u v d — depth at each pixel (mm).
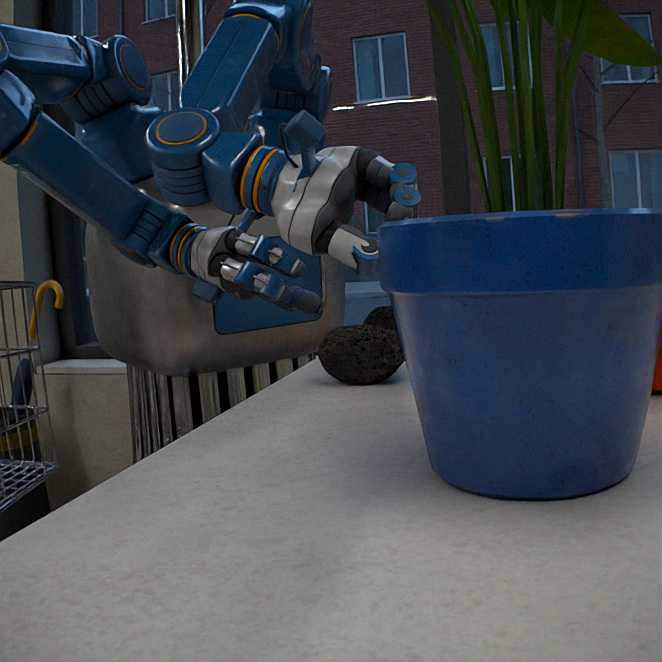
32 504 1598
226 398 981
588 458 241
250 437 369
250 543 232
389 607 183
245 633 173
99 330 1031
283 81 951
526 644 157
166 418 963
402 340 278
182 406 943
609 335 226
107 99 872
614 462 247
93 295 1029
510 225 218
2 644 165
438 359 252
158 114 907
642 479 259
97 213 706
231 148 548
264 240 660
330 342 486
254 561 218
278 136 1041
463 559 208
